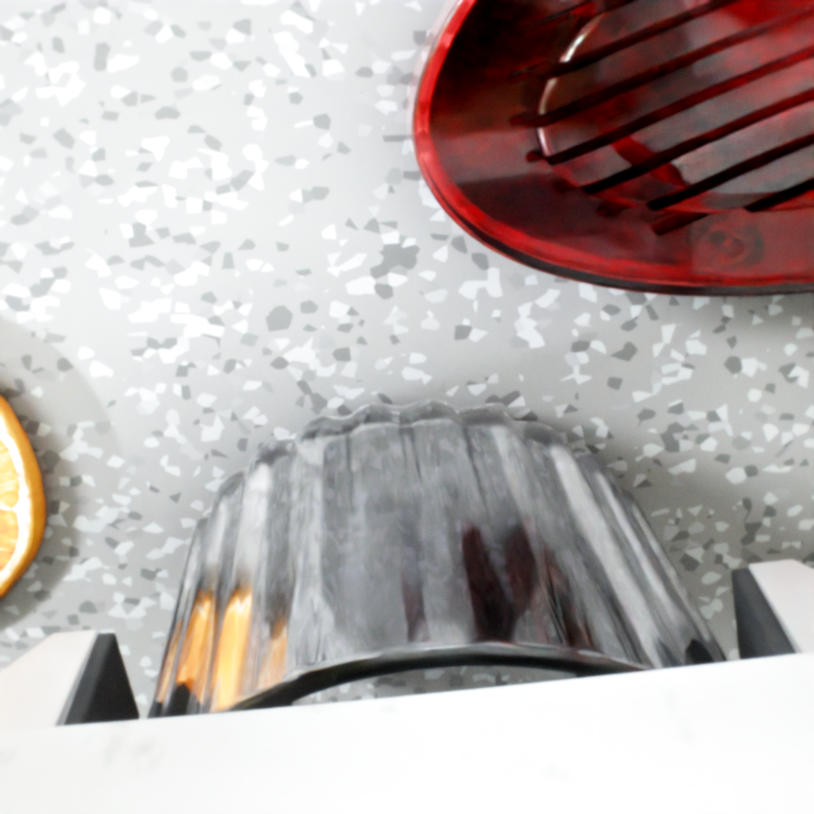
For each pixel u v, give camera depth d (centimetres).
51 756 11.2
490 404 25.2
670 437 25.6
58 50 23.0
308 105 23.5
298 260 24.3
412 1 23.0
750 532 26.2
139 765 11.0
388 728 11.2
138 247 24.1
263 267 24.3
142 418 25.1
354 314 24.6
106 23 22.9
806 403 25.4
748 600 17.7
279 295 24.5
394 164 23.8
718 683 11.3
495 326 24.8
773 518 26.1
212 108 23.4
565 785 10.1
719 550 26.3
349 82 23.4
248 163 23.7
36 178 23.7
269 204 24.0
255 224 24.1
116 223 24.0
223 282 24.4
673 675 11.5
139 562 26.0
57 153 23.5
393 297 24.6
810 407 25.5
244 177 23.8
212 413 25.1
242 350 24.8
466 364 25.0
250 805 10.3
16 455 24.7
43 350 24.6
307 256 24.3
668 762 10.3
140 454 25.3
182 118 23.4
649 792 9.9
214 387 24.9
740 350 25.1
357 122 23.6
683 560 26.3
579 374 25.1
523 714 11.2
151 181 23.8
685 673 11.5
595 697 11.3
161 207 23.9
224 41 23.1
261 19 23.0
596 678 11.6
